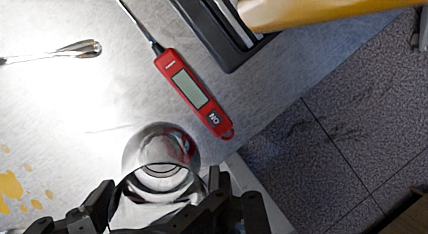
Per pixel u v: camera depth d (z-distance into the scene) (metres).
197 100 0.338
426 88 1.421
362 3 0.063
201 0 0.289
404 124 1.437
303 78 0.371
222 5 0.293
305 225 1.452
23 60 0.315
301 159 1.388
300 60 0.367
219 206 0.175
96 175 0.354
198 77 0.352
